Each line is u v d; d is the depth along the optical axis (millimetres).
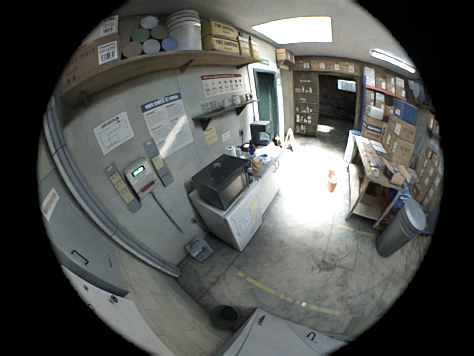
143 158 855
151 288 588
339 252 1176
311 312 681
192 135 1263
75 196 354
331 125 4956
